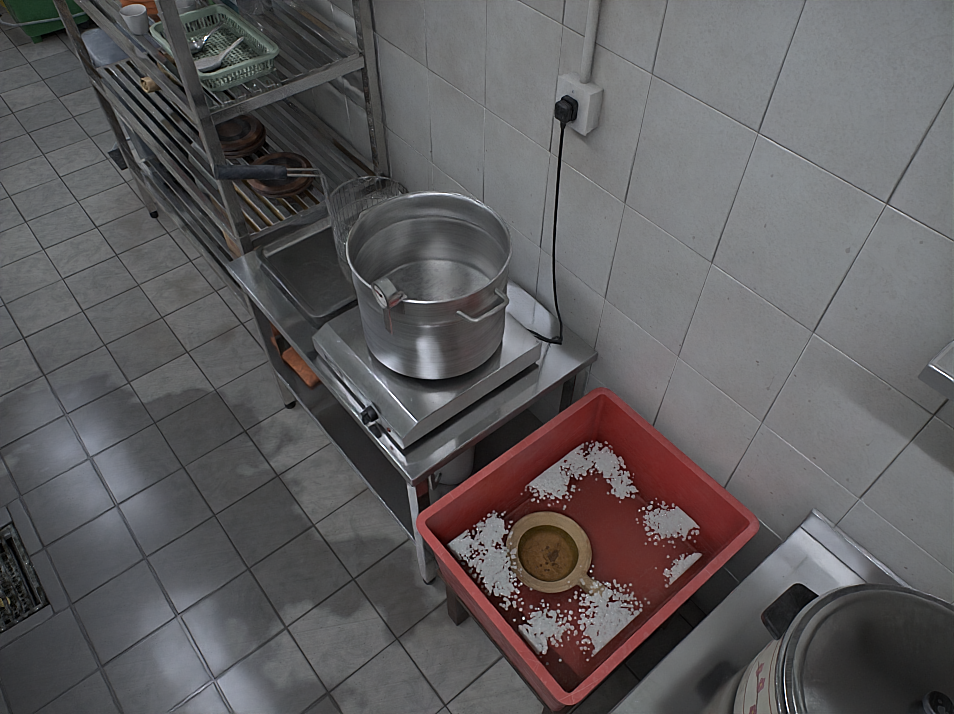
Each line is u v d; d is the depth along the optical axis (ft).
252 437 7.070
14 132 10.253
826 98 2.957
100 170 9.718
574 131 4.278
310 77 5.372
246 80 5.288
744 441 4.480
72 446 6.985
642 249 4.330
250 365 7.633
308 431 7.119
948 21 2.478
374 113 5.952
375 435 4.767
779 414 4.111
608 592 4.623
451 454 4.695
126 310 8.115
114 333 7.897
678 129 3.650
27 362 7.629
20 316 8.039
